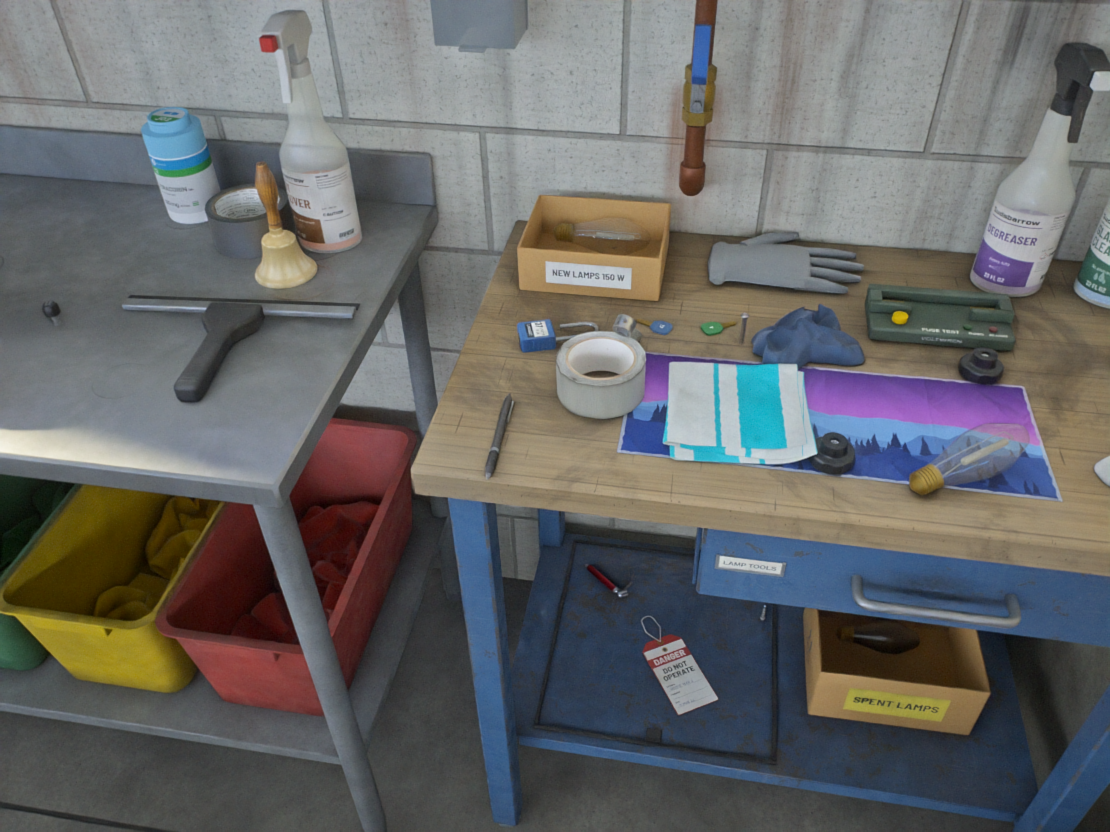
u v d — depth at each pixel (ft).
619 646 5.257
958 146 4.007
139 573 5.508
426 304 5.069
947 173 4.093
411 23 4.069
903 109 3.945
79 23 4.344
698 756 4.749
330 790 5.398
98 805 5.355
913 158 4.075
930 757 4.727
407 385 5.488
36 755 5.596
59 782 5.465
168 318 3.879
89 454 3.258
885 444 3.324
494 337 3.853
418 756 5.548
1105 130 3.860
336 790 5.397
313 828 5.232
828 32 3.795
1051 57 3.713
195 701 4.870
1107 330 3.821
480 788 5.391
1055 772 4.128
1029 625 3.330
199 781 5.453
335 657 4.084
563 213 4.371
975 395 3.520
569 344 3.545
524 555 6.335
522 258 4.007
